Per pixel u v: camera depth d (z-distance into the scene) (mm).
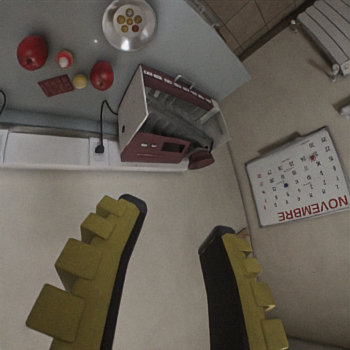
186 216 802
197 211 871
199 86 558
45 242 369
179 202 801
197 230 823
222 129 626
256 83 1178
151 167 691
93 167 530
